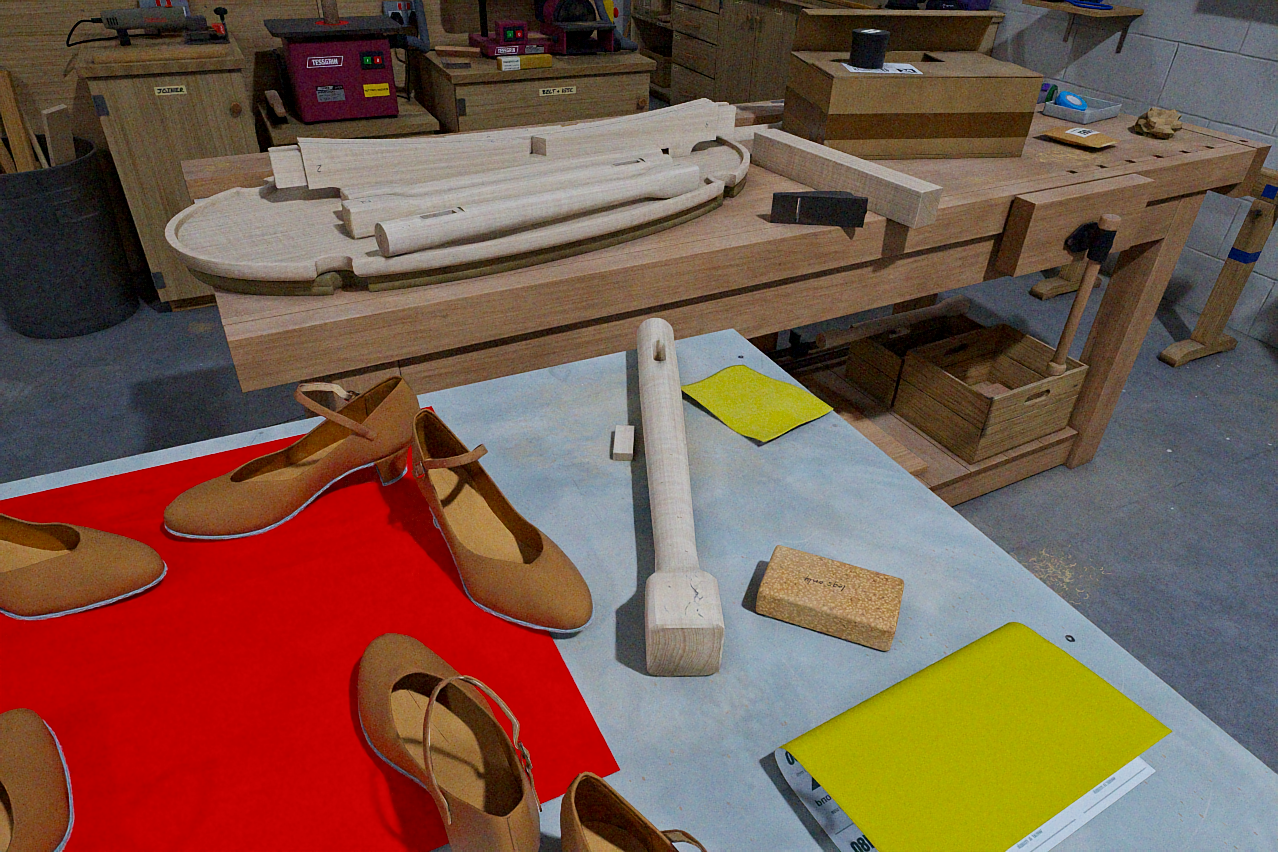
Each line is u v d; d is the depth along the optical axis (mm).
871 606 652
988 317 3148
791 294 1469
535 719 587
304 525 748
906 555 743
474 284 1183
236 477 773
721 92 4761
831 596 659
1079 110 2055
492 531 717
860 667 637
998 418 2099
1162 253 1986
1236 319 3119
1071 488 2283
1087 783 517
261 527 735
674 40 5091
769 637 659
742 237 1365
